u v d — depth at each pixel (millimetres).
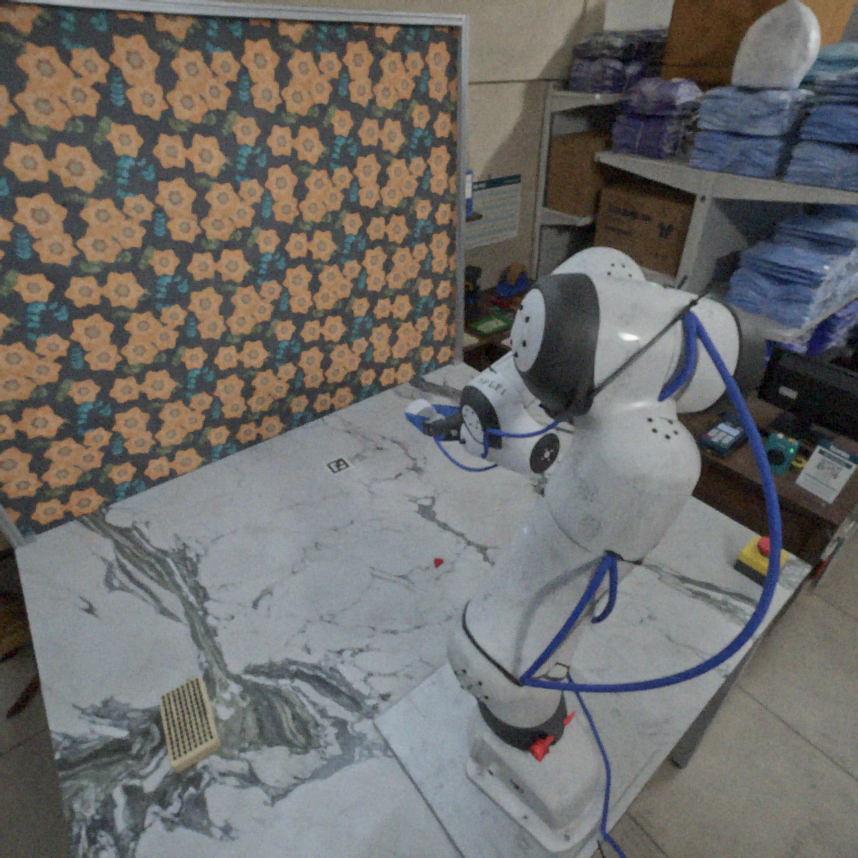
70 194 933
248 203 1131
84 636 959
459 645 540
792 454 1523
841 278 2143
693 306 411
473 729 766
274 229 1192
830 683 1819
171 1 894
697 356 414
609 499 414
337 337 1434
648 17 2685
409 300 1540
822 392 1638
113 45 886
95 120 911
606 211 2499
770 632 1972
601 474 414
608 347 399
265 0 1590
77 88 881
